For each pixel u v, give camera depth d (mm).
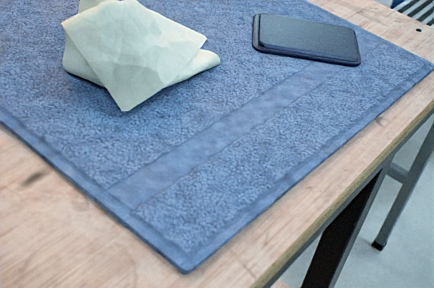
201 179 368
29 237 320
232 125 414
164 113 412
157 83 408
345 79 481
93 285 303
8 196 340
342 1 600
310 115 436
